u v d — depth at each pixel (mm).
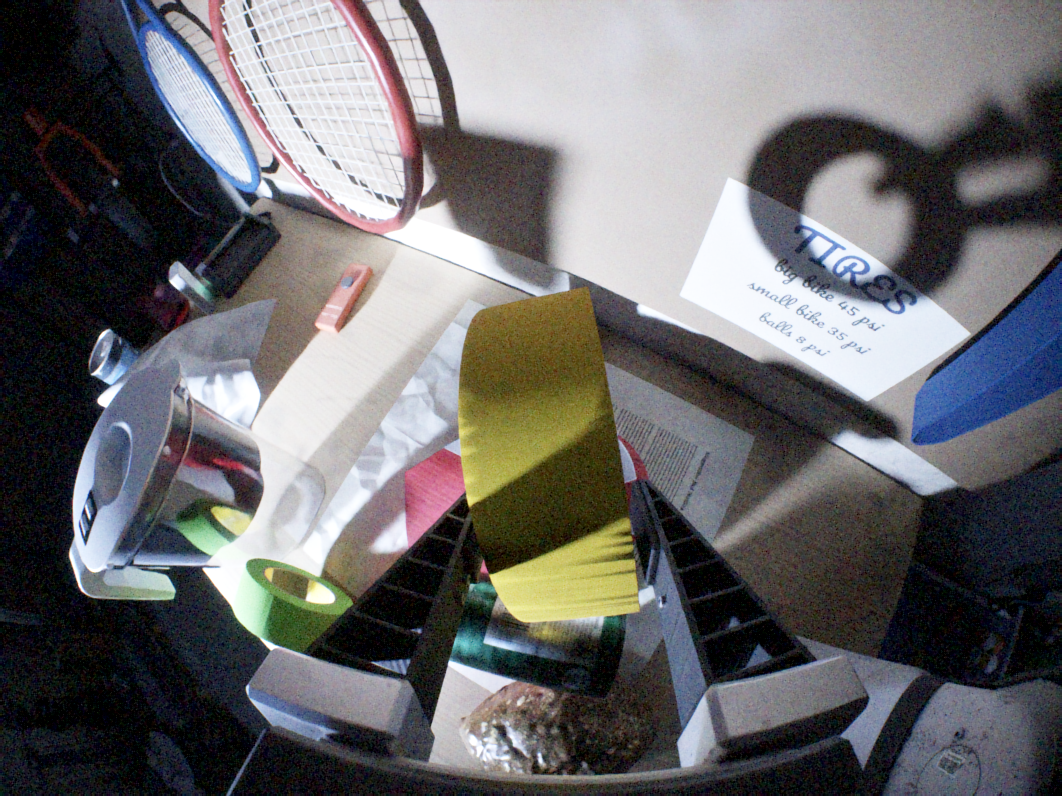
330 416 465
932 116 87
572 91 204
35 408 868
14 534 749
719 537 364
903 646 353
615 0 137
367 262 558
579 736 239
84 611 975
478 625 221
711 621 66
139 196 1068
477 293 510
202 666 1078
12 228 530
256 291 572
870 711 119
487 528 88
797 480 373
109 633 989
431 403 456
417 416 452
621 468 82
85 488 183
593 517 83
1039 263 80
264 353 518
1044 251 73
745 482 382
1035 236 75
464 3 170
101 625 1030
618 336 465
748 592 63
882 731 99
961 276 132
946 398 157
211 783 815
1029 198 67
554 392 89
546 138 249
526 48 188
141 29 203
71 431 1085
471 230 405
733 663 58
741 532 362
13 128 368
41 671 578
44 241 686
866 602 302
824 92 120
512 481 86
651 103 185
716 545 361
